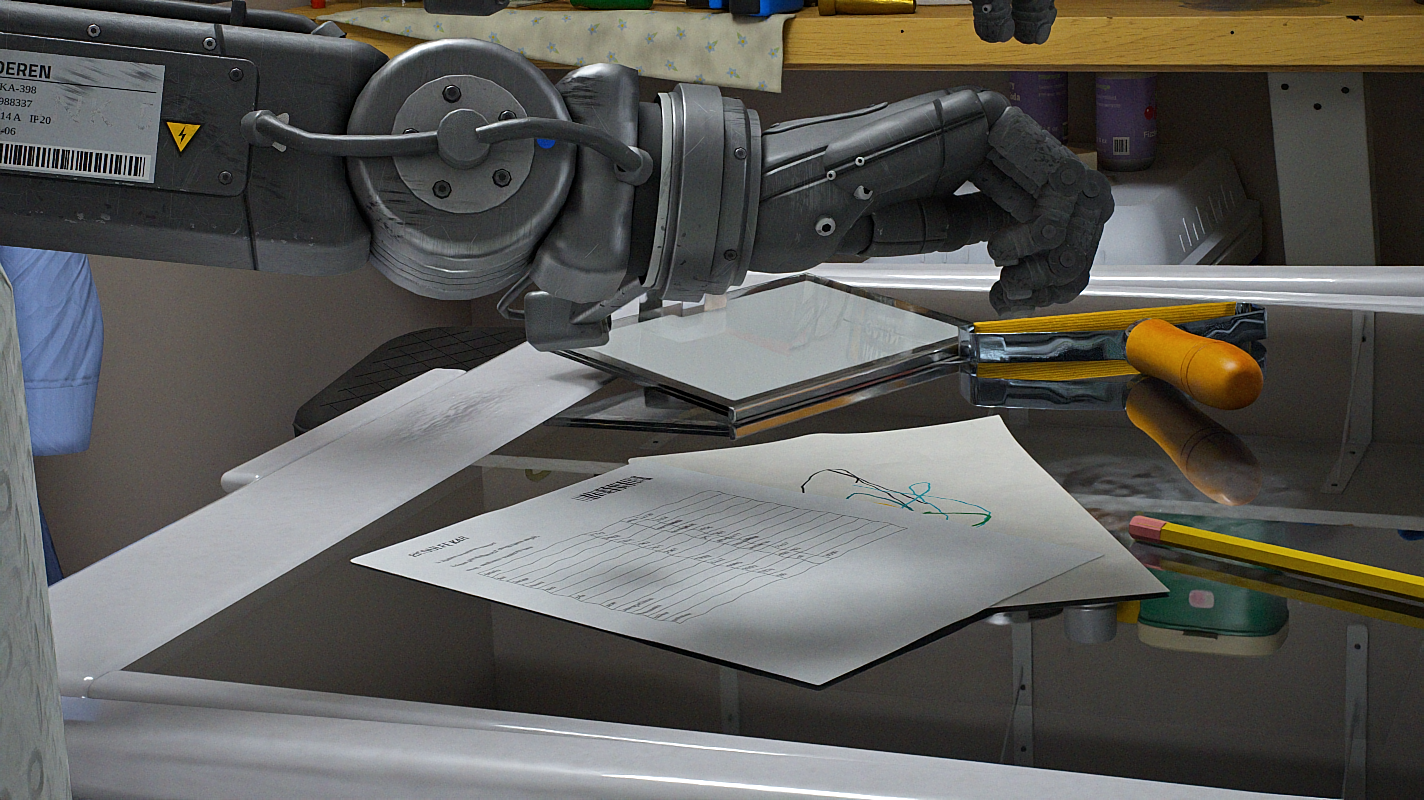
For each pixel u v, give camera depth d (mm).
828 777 664
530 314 843
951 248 827
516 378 1128
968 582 828
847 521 900
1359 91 2537
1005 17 810
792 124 780
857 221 802
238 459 2989
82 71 738
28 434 147
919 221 812
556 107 750
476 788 691
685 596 831
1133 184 2773
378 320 3278
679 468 979
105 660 794
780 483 955
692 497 941
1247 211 2972
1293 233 2687
